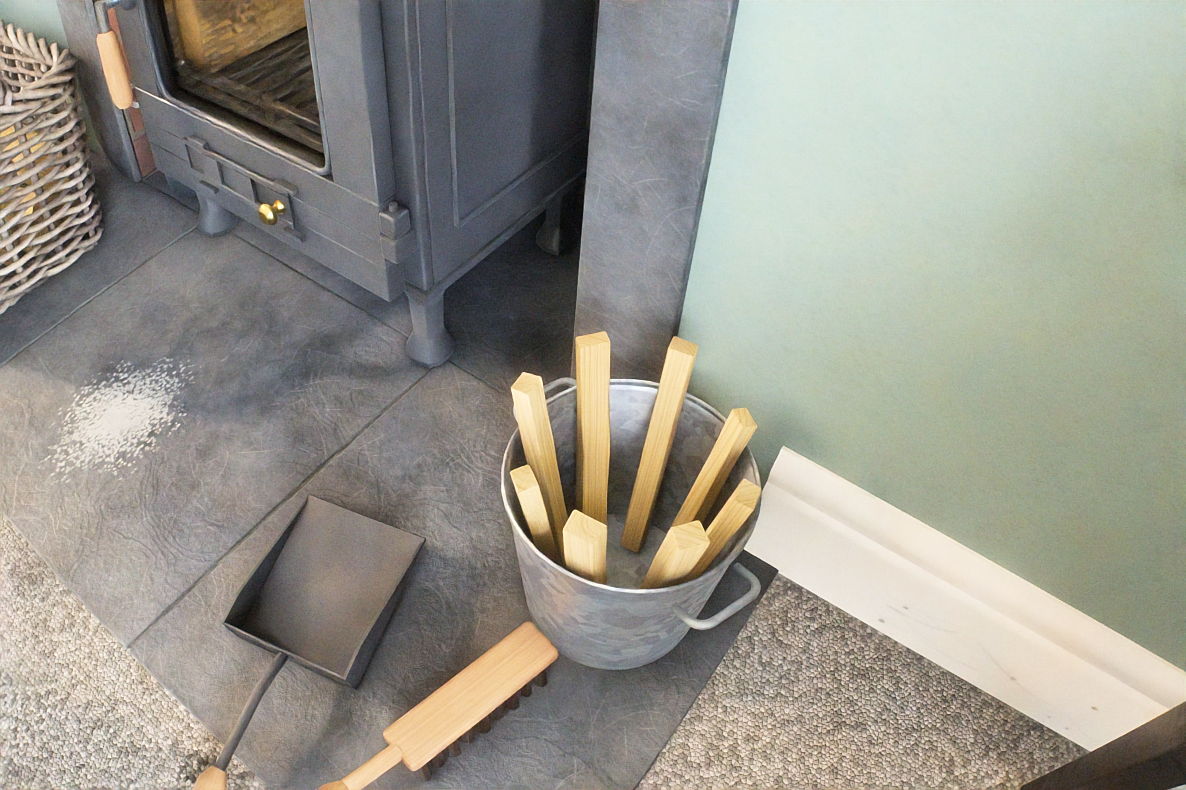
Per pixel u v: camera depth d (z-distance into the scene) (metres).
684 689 0.731
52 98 0.981
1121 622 0.614
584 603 0.630
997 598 0.666
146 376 0.928
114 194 1.150
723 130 0.576
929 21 0.444
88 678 0.697
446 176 0.780
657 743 0.698
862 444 0.678
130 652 0.714
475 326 1.005
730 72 0.544
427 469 0.869
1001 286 0.519
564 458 0.757
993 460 0.606
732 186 0.602
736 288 0.659
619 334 0.752
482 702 0.663
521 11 0.747
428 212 0.786
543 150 0.903
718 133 0.580
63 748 0.652
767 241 0.614
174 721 0.681
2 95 0.809
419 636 0.750
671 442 0.729
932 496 0.665
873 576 0.739
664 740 0.700
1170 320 0.456
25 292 1.003
